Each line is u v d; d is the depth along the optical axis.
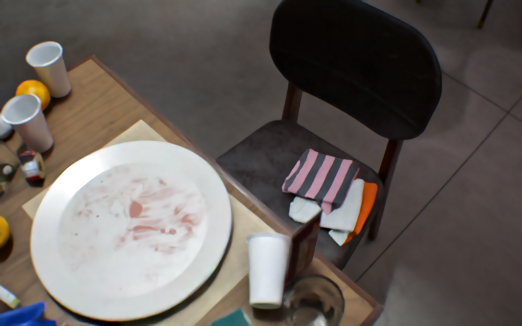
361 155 1.795
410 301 1.460
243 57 2.118
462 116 1.908
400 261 1.541
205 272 0.708
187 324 0.680
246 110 1.932
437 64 0.900
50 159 0.857
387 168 1.159
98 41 2.199
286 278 0.694
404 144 1.824
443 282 1.495
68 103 0.938
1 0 2.425
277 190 1.150
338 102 1.122
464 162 1.775
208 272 0.707
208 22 2.268
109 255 0.736
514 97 1.972
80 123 0.907
